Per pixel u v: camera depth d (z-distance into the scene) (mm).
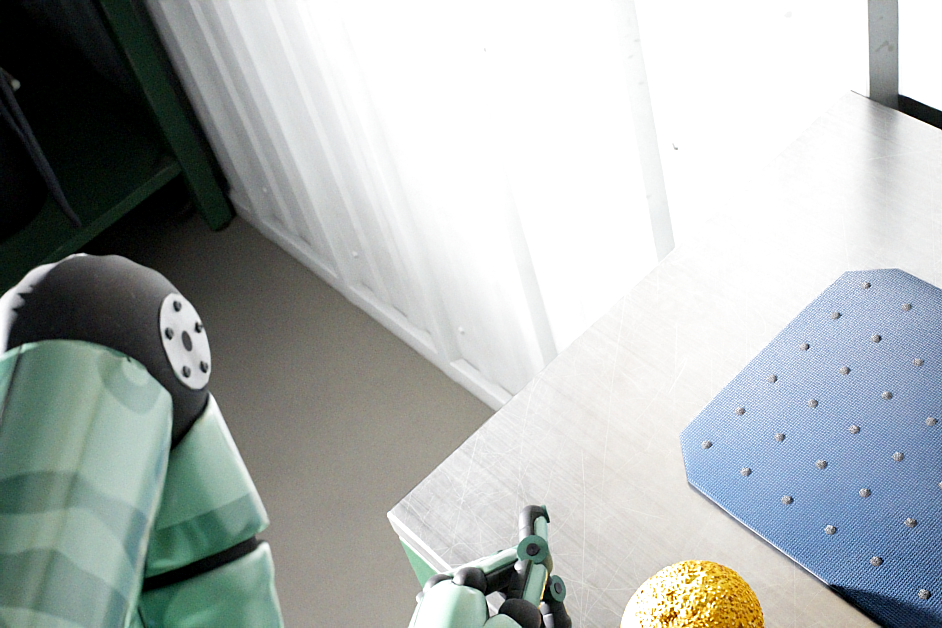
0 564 341
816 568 721
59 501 360
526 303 1680
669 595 697
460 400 2065
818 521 740
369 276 2147
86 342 400
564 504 793
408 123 1658
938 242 854
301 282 2322
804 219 894
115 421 387
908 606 695
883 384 788
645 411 823
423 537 802
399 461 2016
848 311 829
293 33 1779
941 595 695
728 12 1053
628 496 786
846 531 731
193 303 2354
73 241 2261
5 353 403
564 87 1306
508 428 840
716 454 784
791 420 787
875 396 784
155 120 2285
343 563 1920
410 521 812
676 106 1189
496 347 1920
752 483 765
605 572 757
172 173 2335
